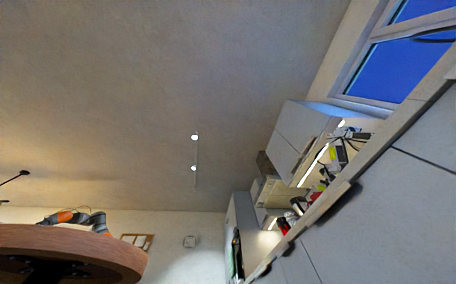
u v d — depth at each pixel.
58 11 1.295
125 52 1.485
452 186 0.259
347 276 0.423
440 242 0.265
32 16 1.312
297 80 1.672
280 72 1.619
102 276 0.512
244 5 1.291
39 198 2.920
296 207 0.750
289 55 1.524
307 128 1.116
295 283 0.643
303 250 0.615
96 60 1.522
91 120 1.927
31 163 2.360
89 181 2.642
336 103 1.326
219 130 2.050
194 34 1.407
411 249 0.301
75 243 0.339
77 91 1.705
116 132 2.042
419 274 0.286
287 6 1.300
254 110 1.881
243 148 2.248
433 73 0.285
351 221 0.428
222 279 2.250
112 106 1.819
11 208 3.023
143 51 1.482
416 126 0.312
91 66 1.554
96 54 1.491
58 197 2.910
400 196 0.326
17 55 1.485
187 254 2.519
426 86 0.292
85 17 1.322
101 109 1.839
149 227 2.893
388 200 0.347
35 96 1.731
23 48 1.451
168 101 1.793
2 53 1.473
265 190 1.521
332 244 0.482
